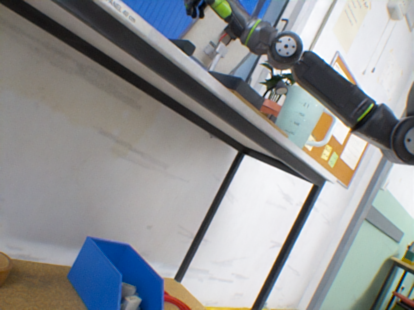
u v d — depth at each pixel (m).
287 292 2.190
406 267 3.336
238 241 1.662
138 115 1.085
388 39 2.017
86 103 0.966
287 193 1.817
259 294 1.110
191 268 1.494
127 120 1.065
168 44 0.563
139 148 1.126
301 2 1.488
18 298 0.762
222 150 1.388
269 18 1.627
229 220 1.564
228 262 1.661
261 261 1.860
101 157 1.048
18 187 0.918
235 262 1.701
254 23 0.670
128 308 0.852
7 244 0.946
